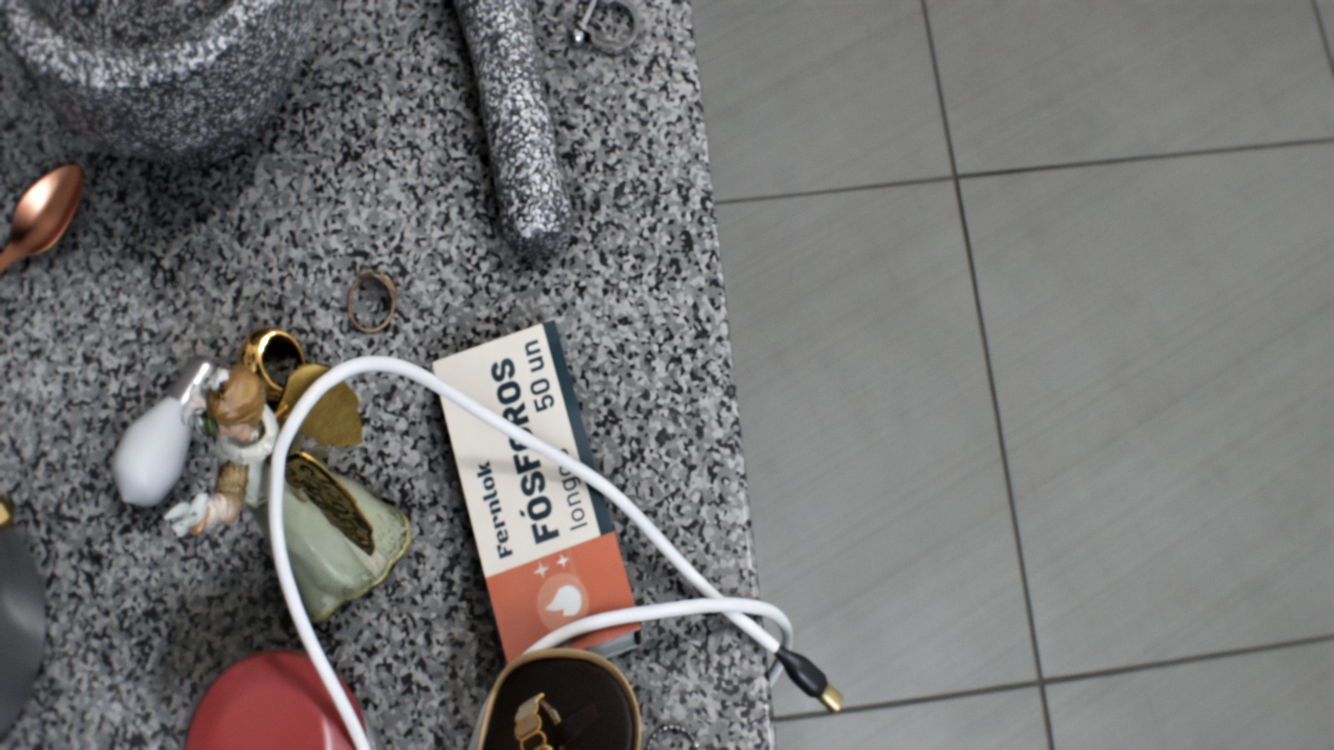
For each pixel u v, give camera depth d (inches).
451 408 23.14
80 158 25.44
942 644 58.33
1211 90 66.28
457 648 22.76
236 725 19.91
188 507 18.87
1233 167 65.02
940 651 58.24
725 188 64.66
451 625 22.88
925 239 63.86
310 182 25.28
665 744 22.31
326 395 20.52
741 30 67.16
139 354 24.29
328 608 22.74
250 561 23.19
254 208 25.12
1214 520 59.88
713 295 24.61
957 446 60.91
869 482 60.43
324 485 19.76
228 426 18.71
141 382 24.13
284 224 25.03
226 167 25.37
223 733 19.88
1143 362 62.07
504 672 20.84
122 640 22.78
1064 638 58.37
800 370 61.96
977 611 58.74
